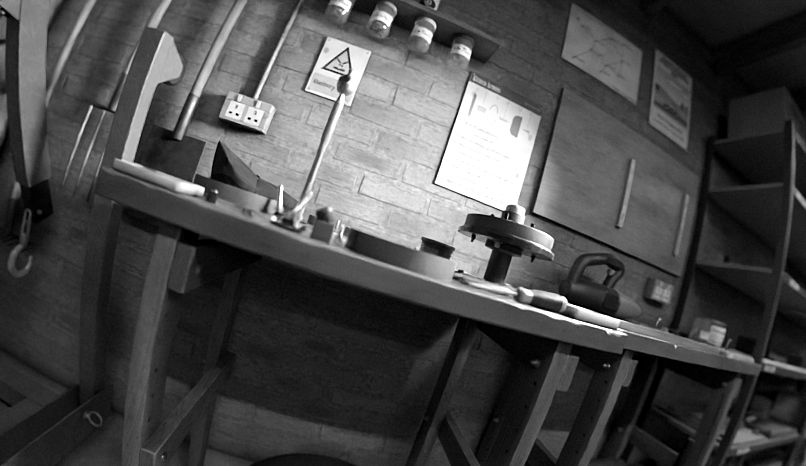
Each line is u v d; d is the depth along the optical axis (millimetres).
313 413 935
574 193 1090
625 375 643
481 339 1044
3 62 591
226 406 879
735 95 1369
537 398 504
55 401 517
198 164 820
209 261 462
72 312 771
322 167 937
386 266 424
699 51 1297
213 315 874
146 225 830
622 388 1188
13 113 471
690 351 662
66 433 490
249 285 896
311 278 934
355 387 961
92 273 587
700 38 1299
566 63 1106
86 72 767
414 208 993
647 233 1171
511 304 461
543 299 502
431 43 999
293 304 924
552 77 1095
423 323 1005
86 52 762
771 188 933
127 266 817
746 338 920
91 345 603
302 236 414
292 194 920
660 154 1188
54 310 754
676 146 1237
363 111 958
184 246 393
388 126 974
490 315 454
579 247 1119
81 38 754
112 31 782
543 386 505
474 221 683
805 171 1009
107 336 798
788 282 850
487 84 1032
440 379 905
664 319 1231
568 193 1085
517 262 1066
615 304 946
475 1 1032
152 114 826
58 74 705
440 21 889
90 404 587
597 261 962
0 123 657
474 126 1024
